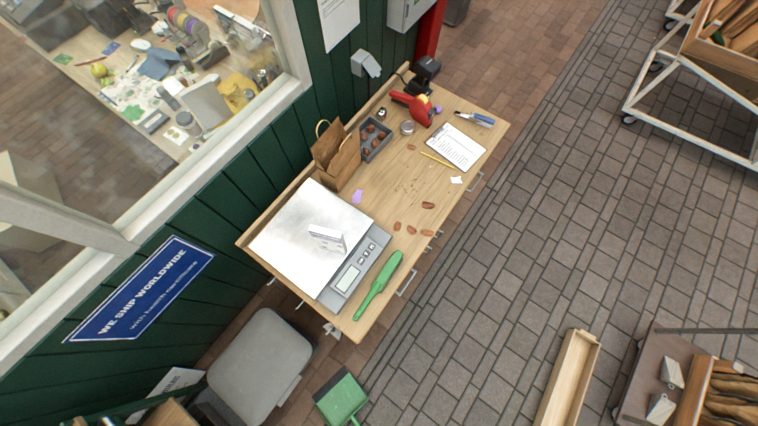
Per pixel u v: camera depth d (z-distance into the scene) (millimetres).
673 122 2347
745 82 1730
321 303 1002
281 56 1059
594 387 1669
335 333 1189
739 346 1738
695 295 1848
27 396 892
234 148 1022
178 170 972
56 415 1038
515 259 1951
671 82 2502
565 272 1915
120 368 1182
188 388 1412
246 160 1101
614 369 1701
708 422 1419
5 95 2553
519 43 2700
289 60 1046
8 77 2632
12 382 824
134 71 1385
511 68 2587
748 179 2147
